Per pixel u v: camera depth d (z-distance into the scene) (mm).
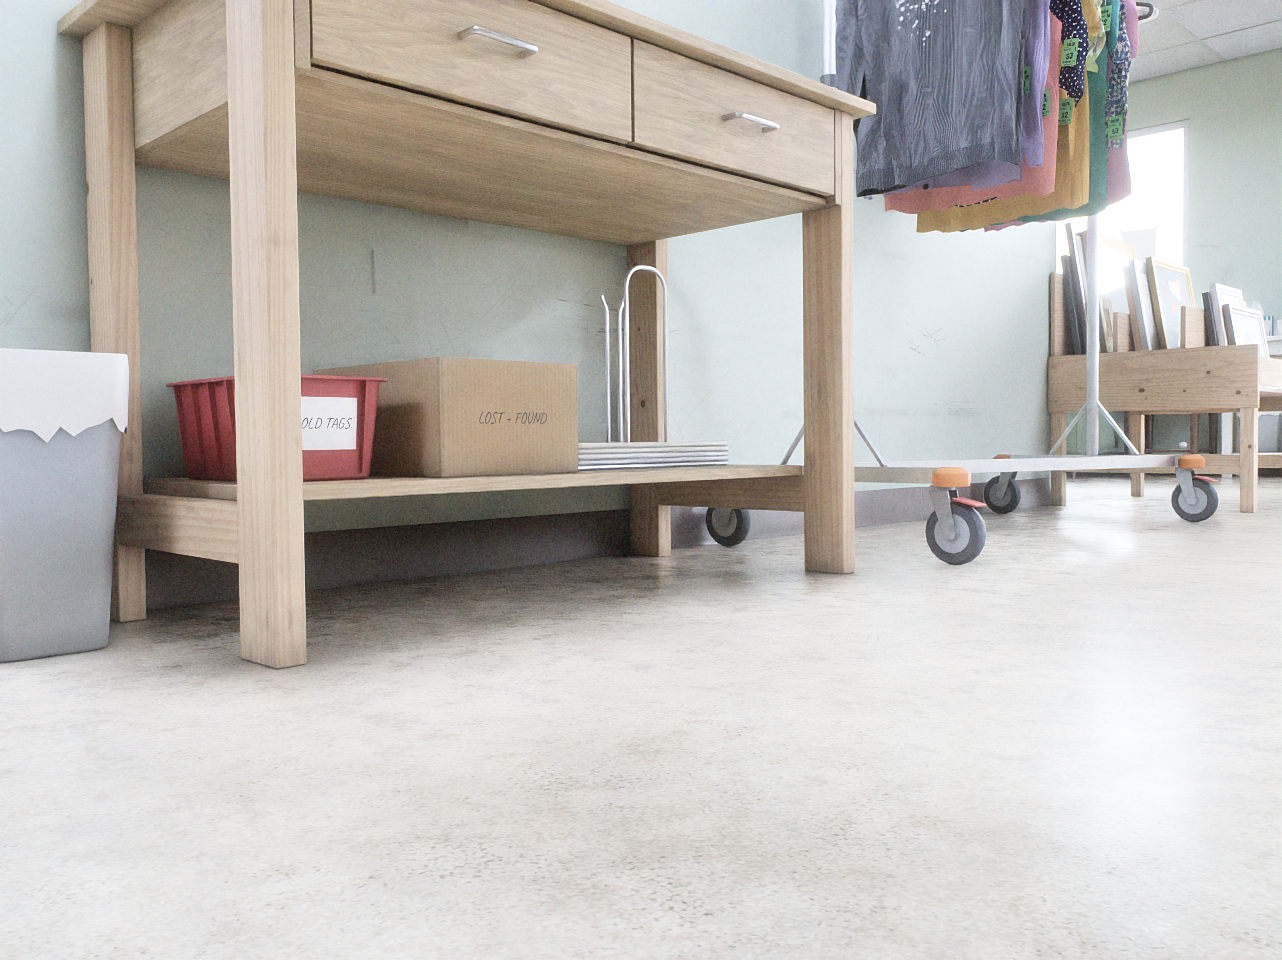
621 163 1648
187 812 739
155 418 1661
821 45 2871
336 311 1876
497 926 560
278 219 1196
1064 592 1727
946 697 1041
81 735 939
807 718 969
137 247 1639
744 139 1764
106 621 1335
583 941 542
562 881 617
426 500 2012
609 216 2038
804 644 1316
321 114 1386
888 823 703
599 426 2321
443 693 1081
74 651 1307
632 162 1643
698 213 2020
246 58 1208
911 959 520
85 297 1588
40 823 721
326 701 1053
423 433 1547
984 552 2334
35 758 871
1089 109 2806
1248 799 742
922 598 1680
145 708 1033
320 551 1857
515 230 2152
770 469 1970
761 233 2703
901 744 884
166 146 1527
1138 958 518
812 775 805
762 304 2710
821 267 1996
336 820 720
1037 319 3802
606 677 1145
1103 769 812
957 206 2802
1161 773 801
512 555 2153
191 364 1699
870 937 543
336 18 1243
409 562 1983
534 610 1604
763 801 749
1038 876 616
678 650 1288
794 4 2786
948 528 2098
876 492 3082
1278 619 1455
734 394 2638
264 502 1209
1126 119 2898
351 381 1464
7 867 646
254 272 1210
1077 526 2970
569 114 1496
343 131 1463
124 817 731
